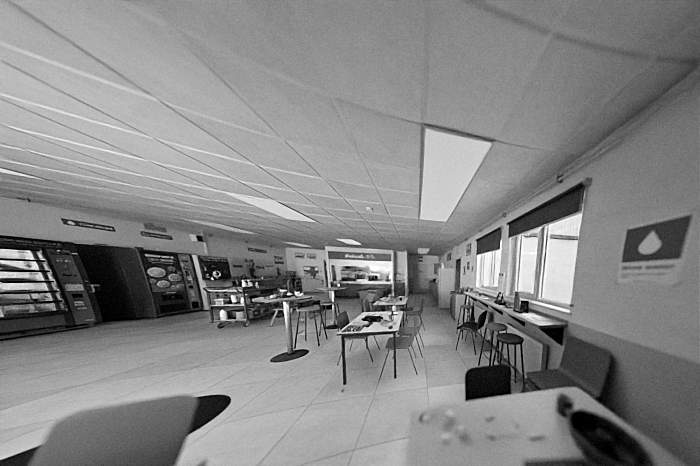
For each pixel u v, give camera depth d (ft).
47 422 7.184
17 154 9.520
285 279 31.271
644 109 4.352
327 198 9.416
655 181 4.033
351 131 4.910
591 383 4.920
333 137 5.181
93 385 8.803
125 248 16.896
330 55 3.449
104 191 12.537
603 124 4.612
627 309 4.396
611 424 2.974
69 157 8.931
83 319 15.354
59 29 4.219
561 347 6.278
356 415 6.183
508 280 9.967
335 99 4.139
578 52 3.305
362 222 13.721
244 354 10.601
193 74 4.280
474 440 2.826
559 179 6.163
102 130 6.720
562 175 6.240
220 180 8.678
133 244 18.898
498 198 8.623
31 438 6.684
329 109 4.379
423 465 2.474
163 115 5.527
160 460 3.620
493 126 4.533
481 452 2.655
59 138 7.719
